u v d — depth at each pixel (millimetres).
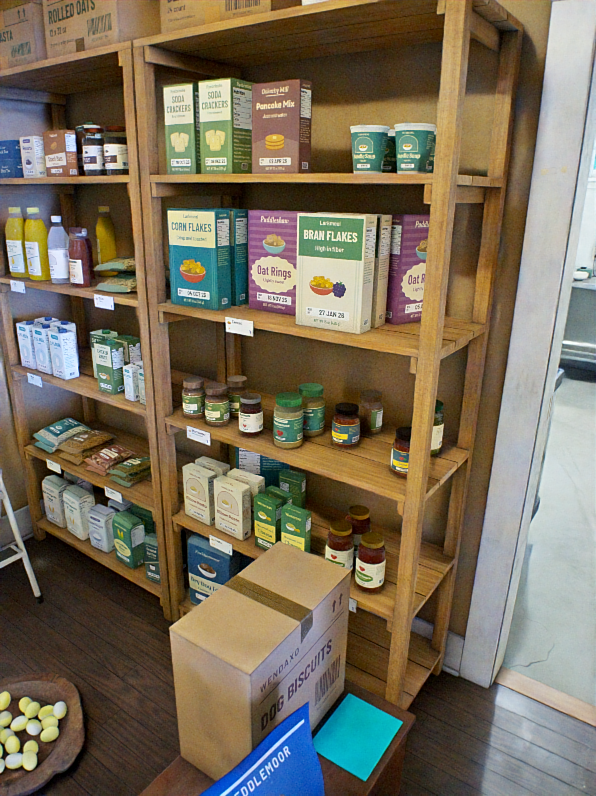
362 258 1396
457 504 1782
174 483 2036
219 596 1314
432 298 1272
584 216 5178
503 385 1662
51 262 2134
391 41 1484
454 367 1735
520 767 1677
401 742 1404
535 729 1802
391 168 1416
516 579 1897
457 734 1789
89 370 2410
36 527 2726
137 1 1649
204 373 2373
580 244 5262
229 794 979
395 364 1849
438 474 1568
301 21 1316
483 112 1490
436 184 1197
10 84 2115
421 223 1507
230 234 1715
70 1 1724
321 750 1368
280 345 2101
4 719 1741
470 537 1860
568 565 2619
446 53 1113
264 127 1443
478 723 1826
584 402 4667
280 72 1800
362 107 1677
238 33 1427
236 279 1754
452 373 1744
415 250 1521
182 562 2162
